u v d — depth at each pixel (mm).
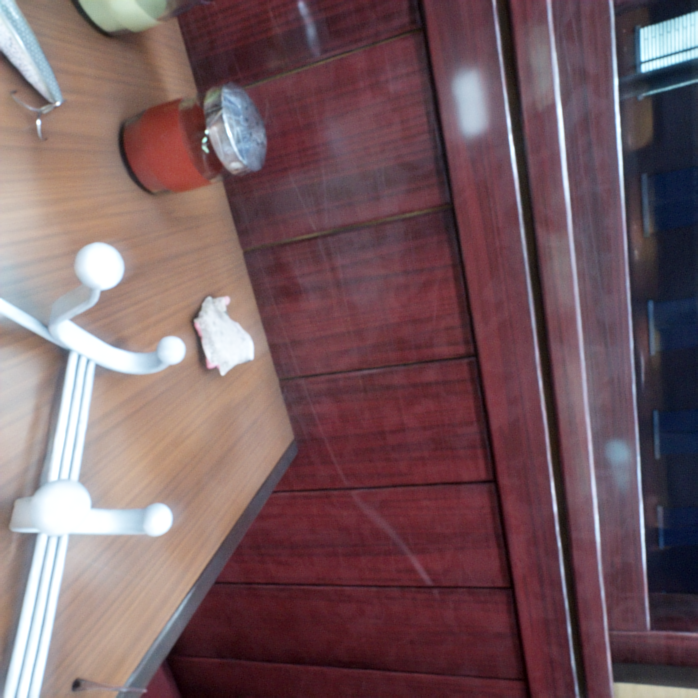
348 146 453
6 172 274
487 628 599
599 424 514
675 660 585
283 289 516
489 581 575
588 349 491
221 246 477
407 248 471
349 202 470
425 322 490
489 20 389
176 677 788
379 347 511
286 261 505
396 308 493
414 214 466
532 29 384
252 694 754
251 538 645
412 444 539
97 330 321
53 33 317
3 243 267
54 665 264
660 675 584
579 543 522
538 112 401
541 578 548
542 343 476
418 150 440
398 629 635
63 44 324
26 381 269
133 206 367
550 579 545
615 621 588
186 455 389
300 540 625
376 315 501
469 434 519
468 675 637
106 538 306
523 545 539
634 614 578
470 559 571
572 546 525
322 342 525
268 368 537
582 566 530
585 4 402
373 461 559
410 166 446
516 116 418
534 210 426
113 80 364
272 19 433
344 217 476
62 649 269
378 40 420
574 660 577
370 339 511
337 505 592
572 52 414
